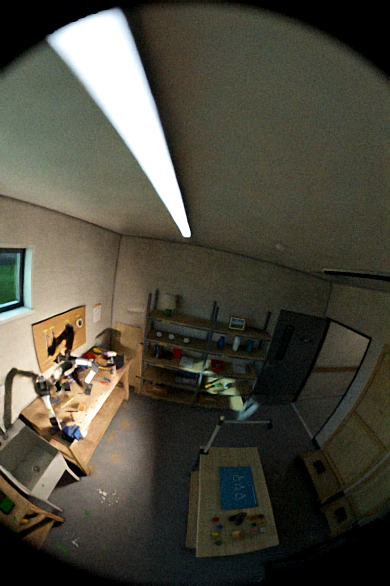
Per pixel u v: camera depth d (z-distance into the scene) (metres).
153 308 2.776
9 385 0.739
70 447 0.779
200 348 2.495
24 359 0.978
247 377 2.499
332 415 1.666
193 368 2.558
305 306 2.683
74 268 1.655
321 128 0.151
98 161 0.436
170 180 0.526
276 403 2.905
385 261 0.564
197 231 1.570
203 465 1.023
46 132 0.200
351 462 0.766
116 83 0.099
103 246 2.184
